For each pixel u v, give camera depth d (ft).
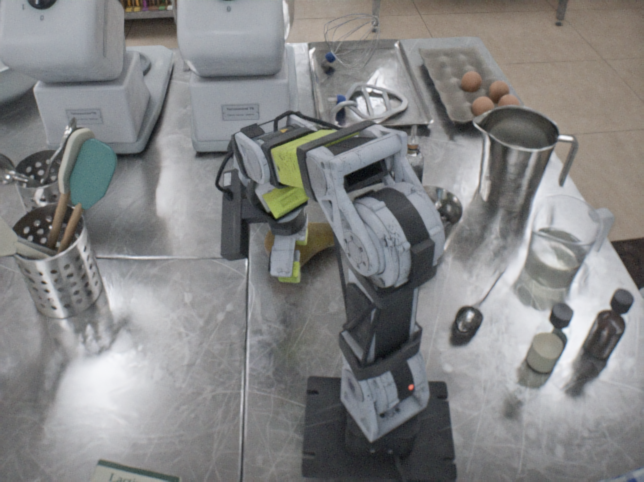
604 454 1.857
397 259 1.474
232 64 3.032
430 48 4.673
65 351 2.464
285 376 2.319
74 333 2.548
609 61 9.456
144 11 10.743
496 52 9.967
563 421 2.002
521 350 2.310
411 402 1.938
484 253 2.810
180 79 4.480
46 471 1.980
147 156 3.678
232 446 2.063
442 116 3.856
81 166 2.577
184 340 2.502
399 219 1.507
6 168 2.946
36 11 2.928
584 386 2.116
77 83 3.473
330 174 1.593
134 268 2.883
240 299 2.686
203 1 2.888
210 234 3.067
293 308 2.623
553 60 9.609
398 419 1.886
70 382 2.327
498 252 2.806
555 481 1.805
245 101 3.445
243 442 2.085
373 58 4.562
